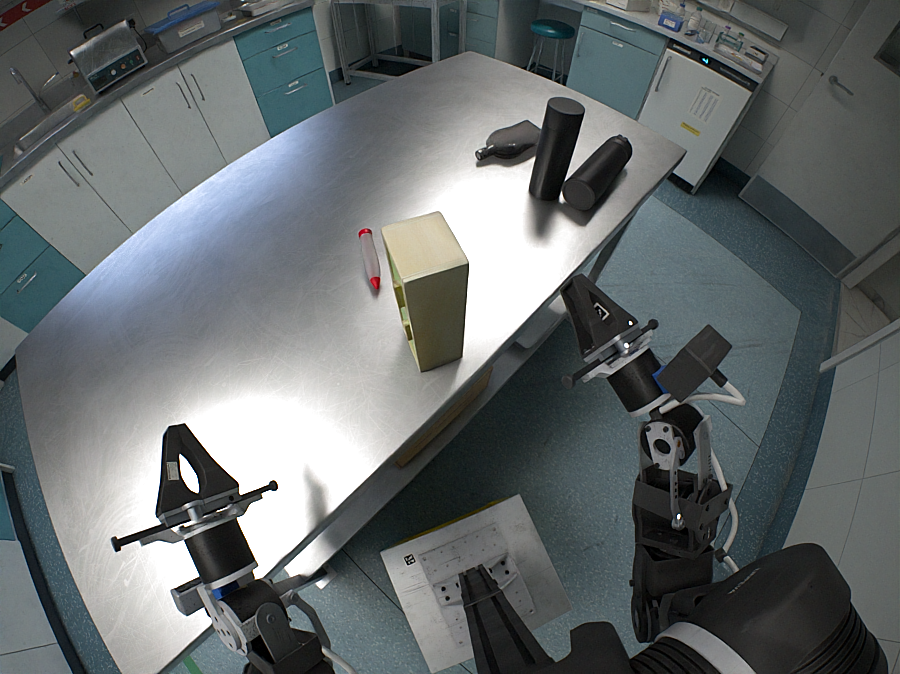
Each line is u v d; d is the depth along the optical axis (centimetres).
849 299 170.0
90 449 43.6
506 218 63.1
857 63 93.9
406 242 33.3
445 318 39.5
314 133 76.8
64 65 110.1
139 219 168.1
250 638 22.6
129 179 148.7
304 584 91.4
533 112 80.9
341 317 54.0
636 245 179.0
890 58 84.0
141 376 49.4
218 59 142.3
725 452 130.6
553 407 140.7
